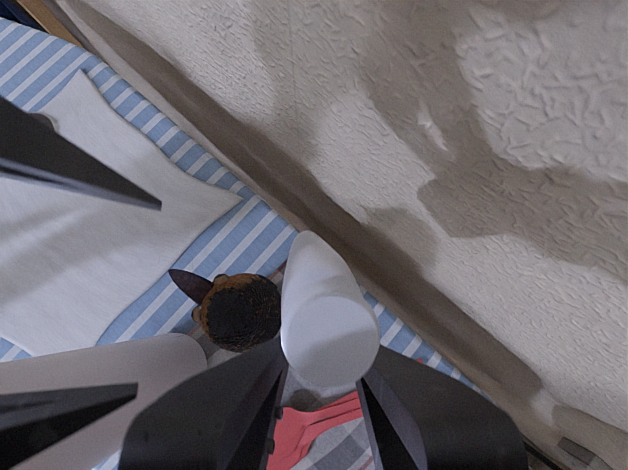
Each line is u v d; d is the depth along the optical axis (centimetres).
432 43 15.5
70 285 40.6
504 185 19.8
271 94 34.0
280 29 23.5
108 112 44.6
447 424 6.4
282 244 41.8
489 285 33.1
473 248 29.2
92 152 43.7
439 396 7.5
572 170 15.6
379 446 9.7
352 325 7.6
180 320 40.1
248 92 38.3
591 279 20.9
